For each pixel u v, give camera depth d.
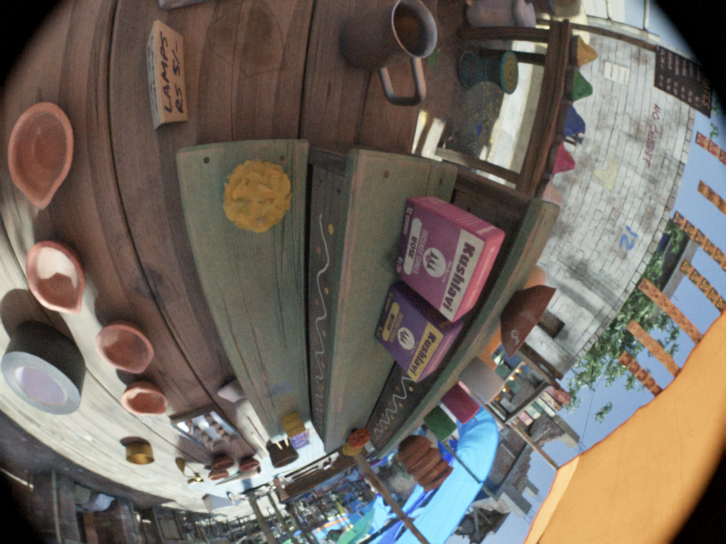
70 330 0.133
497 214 0.146
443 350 0.167
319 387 0.310
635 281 1.204
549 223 0.140
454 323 0.157
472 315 0.185
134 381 0.223
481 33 0.780
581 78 0.506
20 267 0.066
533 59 0.791
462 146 1.540
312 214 0.189
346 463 2.263
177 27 0.081
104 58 0.055
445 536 1.531
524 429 4.027
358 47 0.152
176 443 0.340
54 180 0.069
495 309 0.157
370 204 0.129
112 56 0.060
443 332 0.147
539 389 1.380
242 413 0.416
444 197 0.165
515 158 2.092
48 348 0.096
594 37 0.653
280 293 0.220
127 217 0.147
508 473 3.159
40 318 0.097
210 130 0.158
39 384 0.089
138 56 0.076
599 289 1.589
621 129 0.940
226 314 0.194
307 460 0.927
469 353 0.188
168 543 1.465
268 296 0.213
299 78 0.173
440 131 1.336
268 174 0.126
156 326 0.218
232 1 0.090
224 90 0.143
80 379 0.135
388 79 0.191
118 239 0.148
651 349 0.608
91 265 0.135
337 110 0.216
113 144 0.106
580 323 1.828
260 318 0.221
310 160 0.164
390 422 0.352
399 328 0.183
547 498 0.957
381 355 0.256
